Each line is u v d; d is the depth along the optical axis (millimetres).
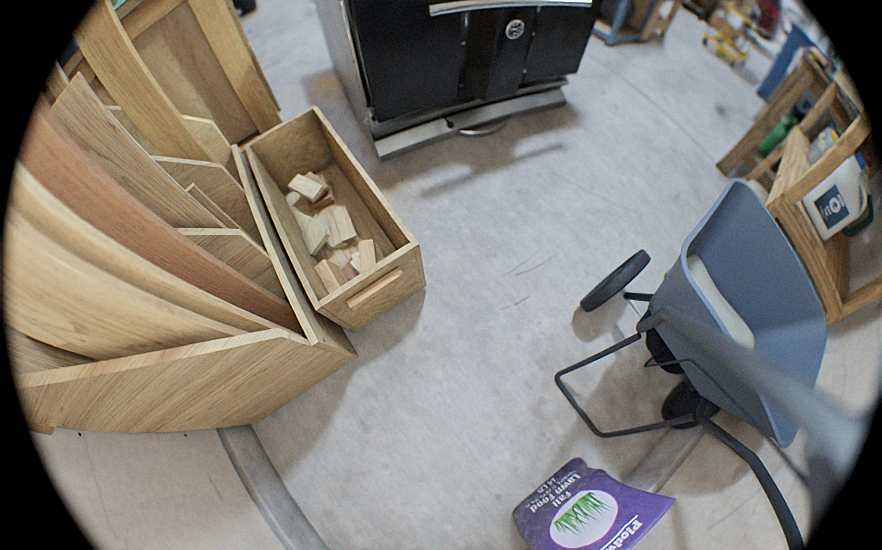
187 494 376
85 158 141
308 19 1643
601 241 977
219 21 470
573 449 743
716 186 1110
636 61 1481
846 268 351
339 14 585
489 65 779
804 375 319
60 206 112
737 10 1267
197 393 385
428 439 757
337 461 726
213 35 491
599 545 380
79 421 179
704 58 1717
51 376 120
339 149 773
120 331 221
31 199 69
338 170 1024
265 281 662
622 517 407
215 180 578
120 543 132
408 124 987
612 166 1105
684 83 1449
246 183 692
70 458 142
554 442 752
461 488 708
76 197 149
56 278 115
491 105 1101
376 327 866
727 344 162
